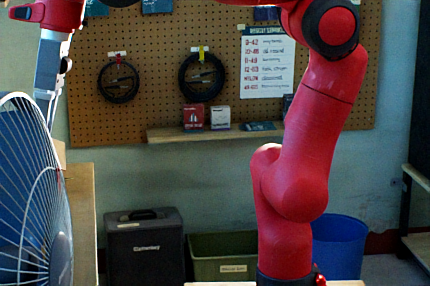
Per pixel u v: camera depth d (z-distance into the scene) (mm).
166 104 2913
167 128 2929
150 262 2908
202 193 3068
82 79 2861
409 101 2991
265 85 2910
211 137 2813
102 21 2793
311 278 1603
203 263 2882
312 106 1477
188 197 3071
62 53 1363
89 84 2869
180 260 2916
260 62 2879
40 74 1356
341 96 1466
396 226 3171
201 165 3028
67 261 964
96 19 2789
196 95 2870
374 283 2981
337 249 2726
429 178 2838
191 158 3016
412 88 2974
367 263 3136
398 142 3046
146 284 2937
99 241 3112
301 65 2894
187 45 2842
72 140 2938
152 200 3065
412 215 3158
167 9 2768
